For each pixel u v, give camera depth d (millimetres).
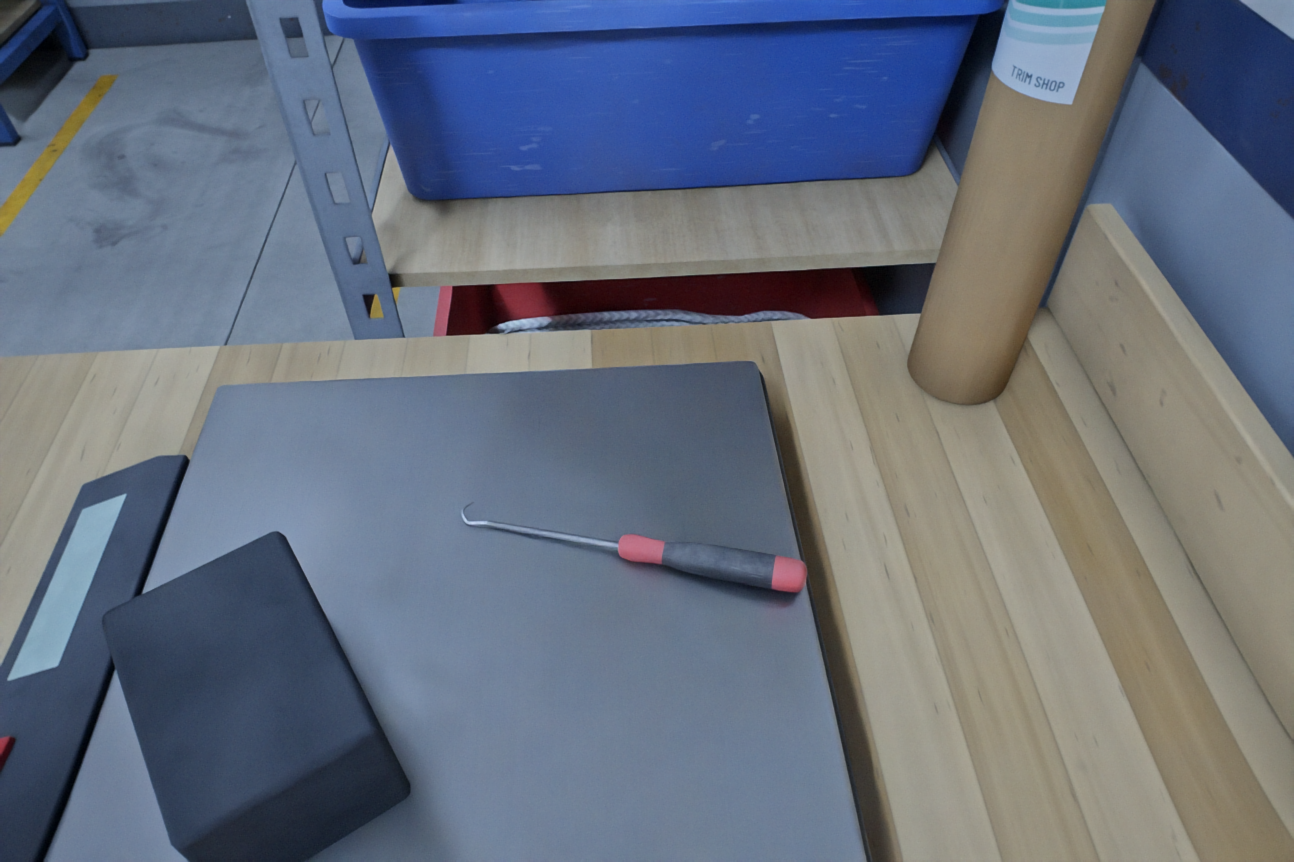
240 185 2354
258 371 563
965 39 650
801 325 586
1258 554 402
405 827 328
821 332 581
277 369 564
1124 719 399
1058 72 385
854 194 725
